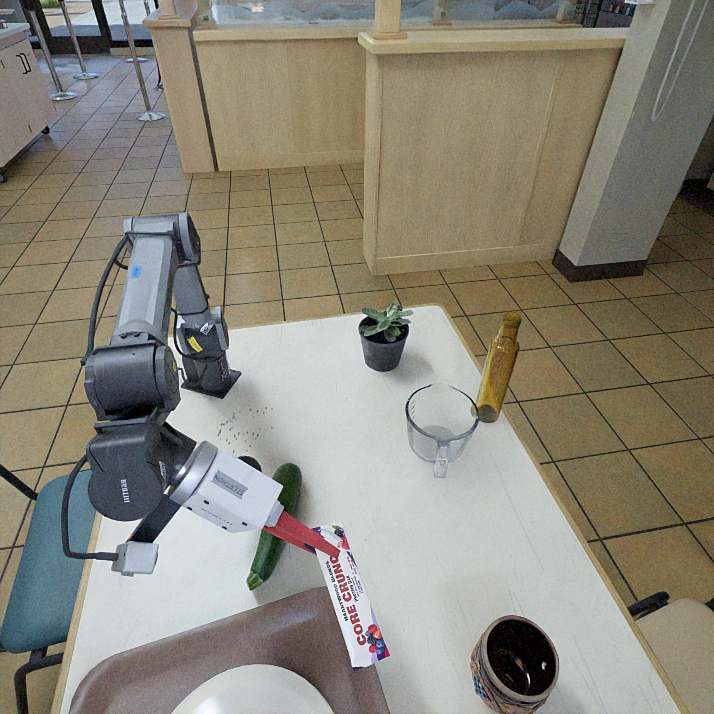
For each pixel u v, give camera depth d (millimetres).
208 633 608
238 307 2477
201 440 872
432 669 598
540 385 2052
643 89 2048
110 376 427
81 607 652
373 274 2716
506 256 2803
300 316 2421
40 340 2262
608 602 661
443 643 621
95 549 714
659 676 595
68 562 1004
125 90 6107
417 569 694
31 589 959
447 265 2768
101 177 3837
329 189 3680
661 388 2043
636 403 1974
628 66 2090
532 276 2730
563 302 2532
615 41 2105
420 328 1131
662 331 2349
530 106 2263
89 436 1824
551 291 2612
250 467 478
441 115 2216
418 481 808
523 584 679
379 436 881
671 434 1850
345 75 3668
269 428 894
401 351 992
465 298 2554
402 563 701
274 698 562
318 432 888
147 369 432
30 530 1058
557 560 705
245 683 567
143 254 570
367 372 1013
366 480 809
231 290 2598
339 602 502
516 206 2605
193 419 910
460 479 811
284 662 600
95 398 430
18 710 970
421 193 2453
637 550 1493
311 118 3825
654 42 1940
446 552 714
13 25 4070
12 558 1461
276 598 662
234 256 2881
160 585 674
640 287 2648
